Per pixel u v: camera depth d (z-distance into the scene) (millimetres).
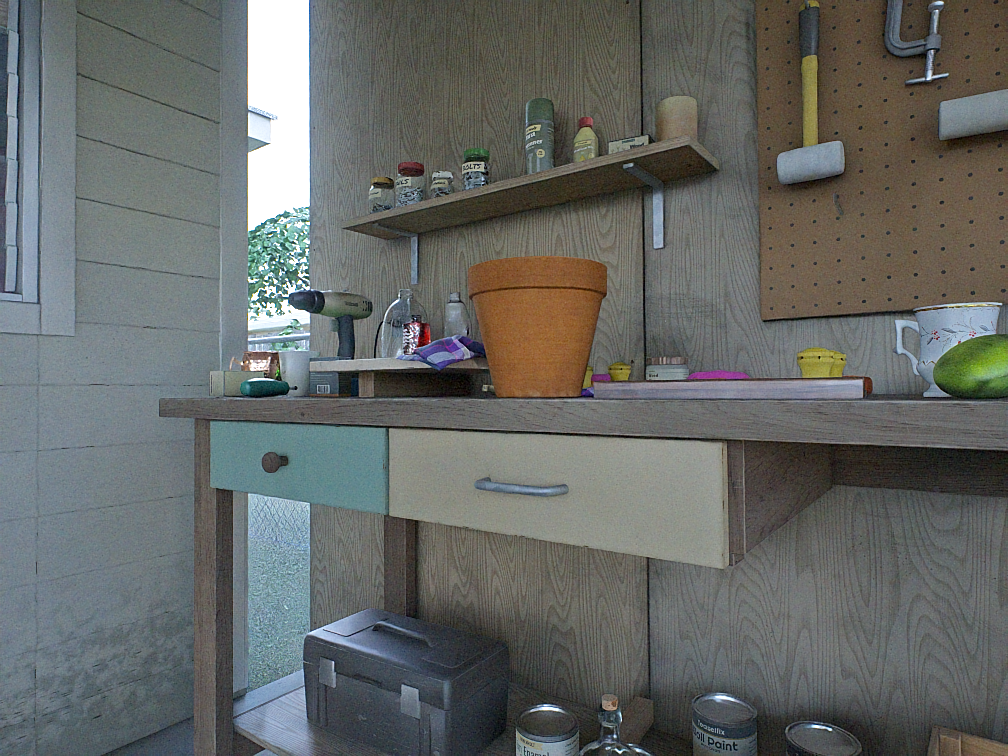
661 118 1225
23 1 1458
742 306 1243
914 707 1068
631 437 722
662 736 1251
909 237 1058
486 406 808
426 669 1156
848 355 1133
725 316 1263
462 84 1679
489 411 805
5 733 1400
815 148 1081
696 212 1300
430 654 1216
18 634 1419
